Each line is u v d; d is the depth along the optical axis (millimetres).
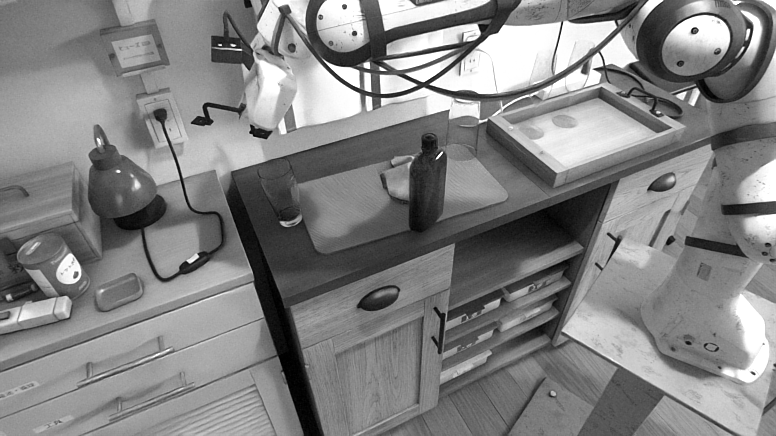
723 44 512
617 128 1273
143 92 988
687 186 1402
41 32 847
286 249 989
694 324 845
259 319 1017
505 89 1439
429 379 1418
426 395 1479
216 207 1062
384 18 554
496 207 1067
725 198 688
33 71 878
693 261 807
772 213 626
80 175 997
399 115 1322
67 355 844
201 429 1171
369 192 1111
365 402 1344
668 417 1599
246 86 742
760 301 969
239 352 1050
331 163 1205
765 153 622
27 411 882
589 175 1143
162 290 891
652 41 533
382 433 1589
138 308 862
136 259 951
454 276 1335
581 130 1270
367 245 991
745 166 644
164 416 1071
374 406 1385
